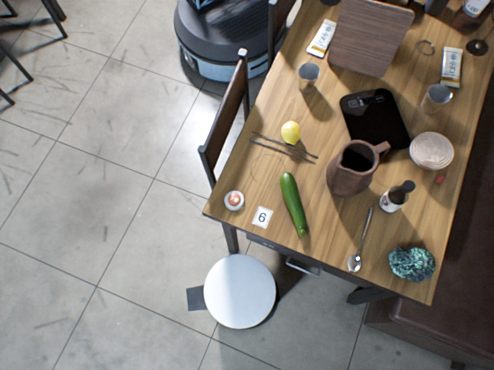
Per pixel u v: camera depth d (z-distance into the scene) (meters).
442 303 1.285
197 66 2.091
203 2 1.917
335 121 1.230
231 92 1.142
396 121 1.201
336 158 1.023
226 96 1.125
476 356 1.287
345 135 1.211
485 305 1.278
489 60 1.285
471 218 1.380
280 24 1.390
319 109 1.247
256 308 1.315
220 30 1.898
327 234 1.105
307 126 1.228
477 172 1.439
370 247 1.087
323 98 1.261
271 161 1.190
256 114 1.250
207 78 2.118
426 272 1.011
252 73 2.053
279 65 1.312
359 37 1.156
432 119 1.219
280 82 1.288
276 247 1.173
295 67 1.306
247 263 1.367
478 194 1.409
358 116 1.212
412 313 1.277
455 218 1.382
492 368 1.361
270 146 1.202
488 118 1.514
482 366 1.416
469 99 1.239
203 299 1.344
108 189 1.957
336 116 1.236
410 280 1.031
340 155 0.993
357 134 1.191
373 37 1.136
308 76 1.270
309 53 1.324
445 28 1.338
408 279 1.054
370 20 1.087
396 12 1.034
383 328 1.567
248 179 1.173
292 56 1.322
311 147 1.202
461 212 1.389
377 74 1.264
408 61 1.297
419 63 1.293
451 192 1.134
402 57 1.304
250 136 1.223
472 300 1.285
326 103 1.254
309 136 1.215
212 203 1.150
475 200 1.402
